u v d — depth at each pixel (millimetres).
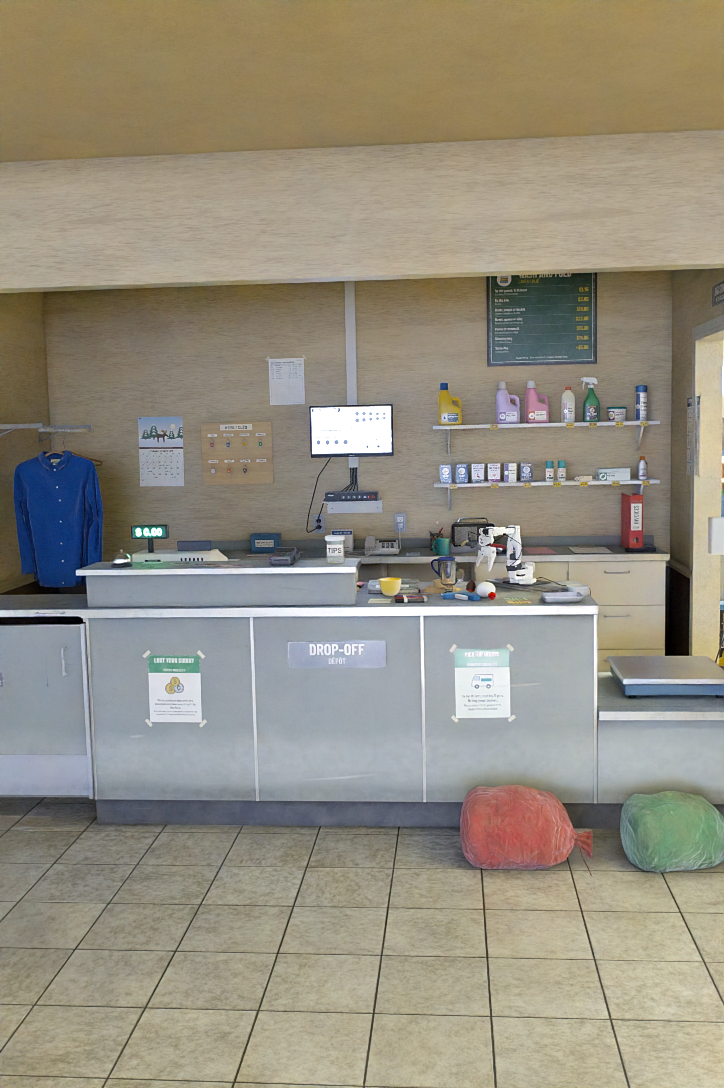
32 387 6223
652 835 3697
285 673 4201
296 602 4168
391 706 4179
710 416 5514
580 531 6288
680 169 3839
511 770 4166
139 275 4045
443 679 4150
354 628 4158
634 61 3087
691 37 2907
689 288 5656
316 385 6327
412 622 4136
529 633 4102
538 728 4139
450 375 6254
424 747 4184
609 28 2829
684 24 2812
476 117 3601
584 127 3748
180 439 6431
